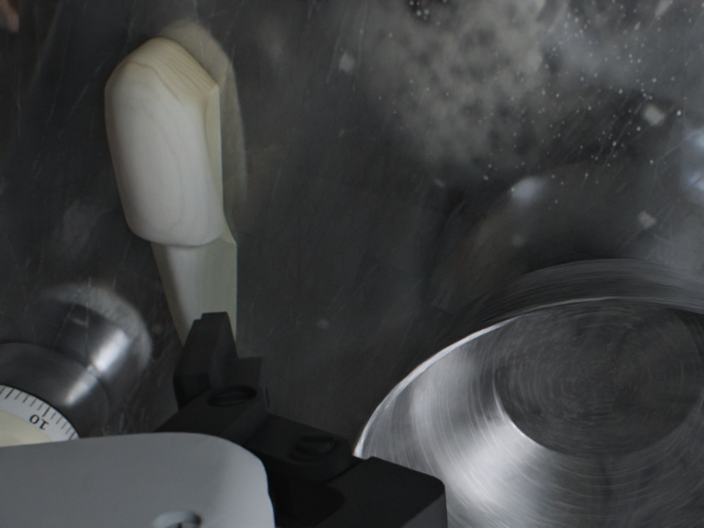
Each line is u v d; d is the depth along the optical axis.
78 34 0.296
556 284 0.279
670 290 0.271
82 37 0.296
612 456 0.437
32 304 0.376
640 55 0.297
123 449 0.114
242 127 0.318
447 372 0.366
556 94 0.307
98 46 0.298
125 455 0.112
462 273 0.361
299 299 0.372
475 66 0.300
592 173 0.328
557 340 0.384
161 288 0.369
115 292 0.371
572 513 0.437
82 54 0.300
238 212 0.342
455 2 0.286
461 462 0.405
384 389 0.409
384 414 0.307
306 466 0.135
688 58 0.298
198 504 0.101
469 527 0.413
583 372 0.397
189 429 0.135
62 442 0.117
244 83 0.306
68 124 0.318
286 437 0.144
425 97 0.308
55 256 0.359
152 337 0.388
